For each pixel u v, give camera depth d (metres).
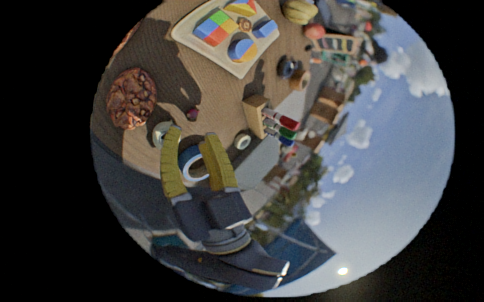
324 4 0.432
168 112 0.130
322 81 3.740
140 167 0.098
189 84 0.138
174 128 0.112
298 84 0.379
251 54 0.157
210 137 0.161
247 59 0.159
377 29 7.619
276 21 0.162
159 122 0.121
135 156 0.087
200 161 0.249
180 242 0.454
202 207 0.076
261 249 0.072
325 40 1.161
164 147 0.087
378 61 18.281
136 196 0.349
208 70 0.151
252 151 0.398
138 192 0.391
